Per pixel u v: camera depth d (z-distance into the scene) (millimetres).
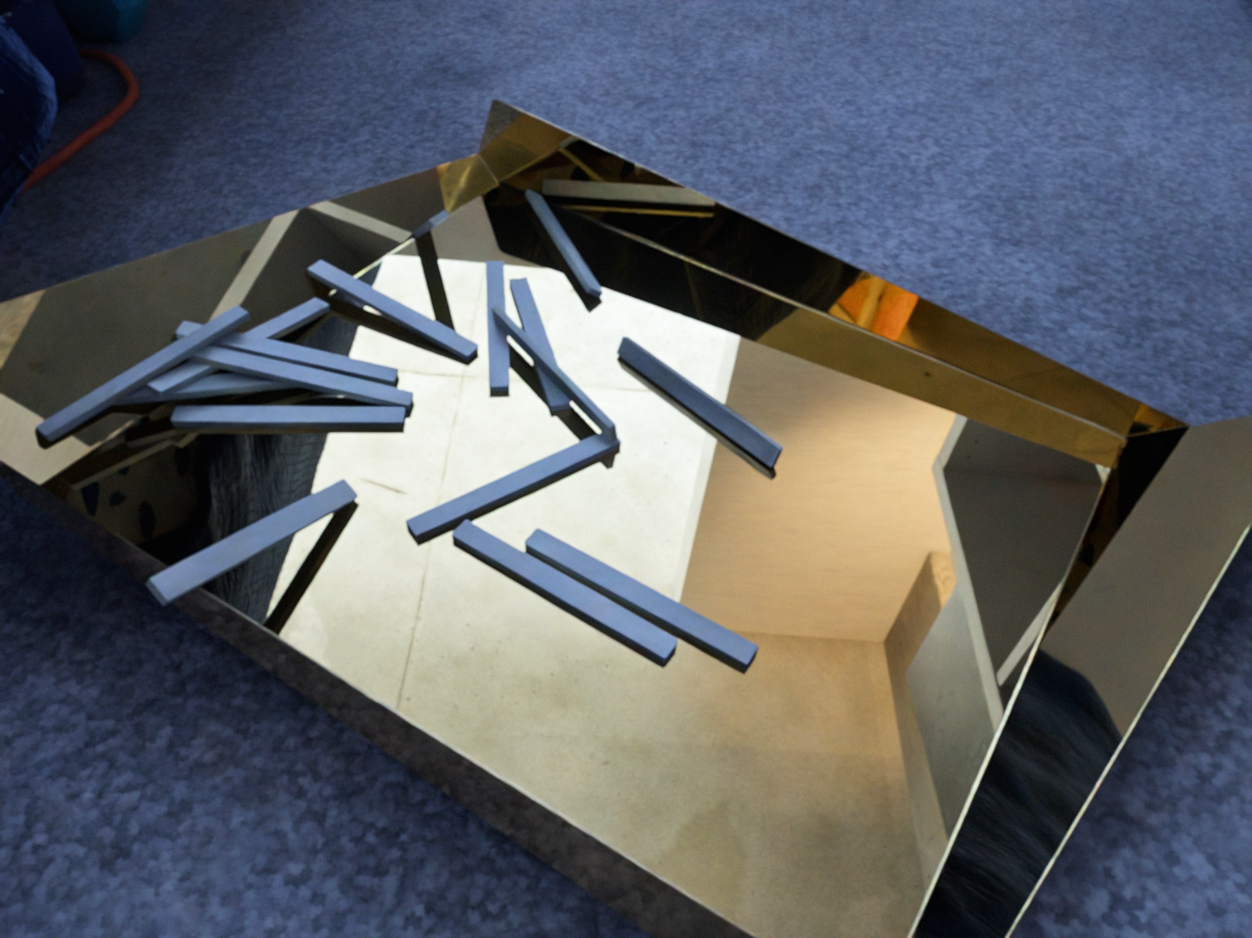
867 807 317
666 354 470
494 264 507
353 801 320
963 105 694
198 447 412
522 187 562
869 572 384
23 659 357
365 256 506
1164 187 614
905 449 433
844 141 653
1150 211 592
